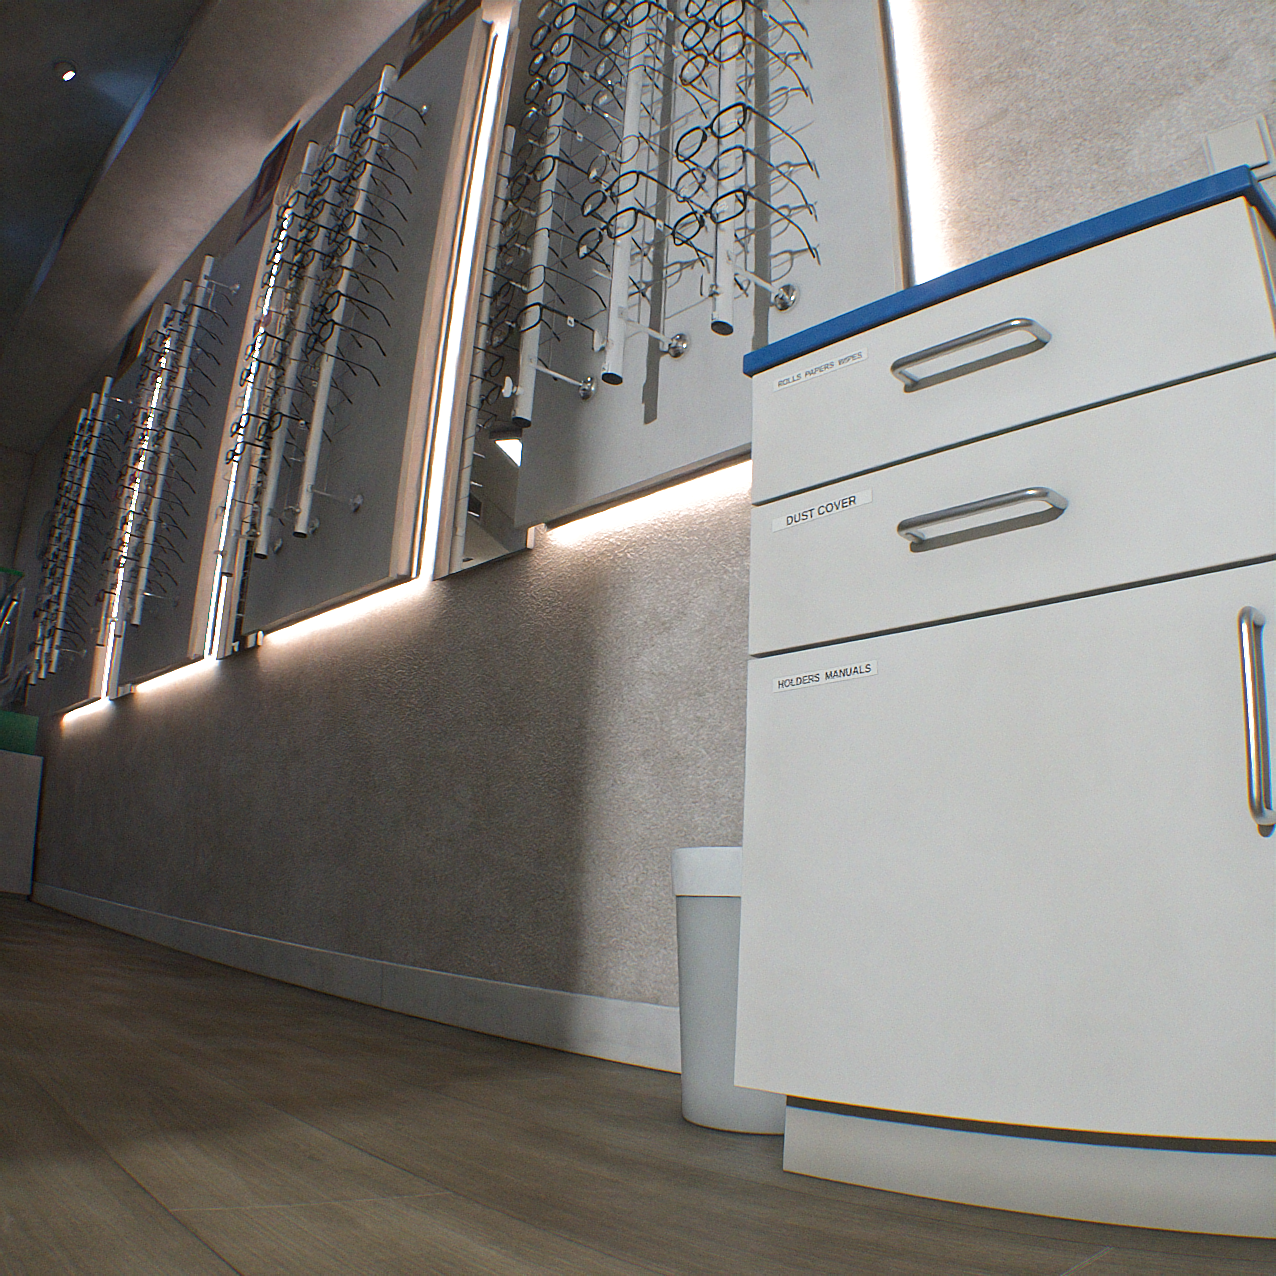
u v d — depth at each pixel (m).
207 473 3.306
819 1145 0.881
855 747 0.875
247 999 1.963
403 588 2.347
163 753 3.382
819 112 1.552
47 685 5.059
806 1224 0.728
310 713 2.575
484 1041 1.715
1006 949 0.738
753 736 0.958
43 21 3.375
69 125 4.020
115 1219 0.580
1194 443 0.706
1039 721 0.759
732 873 1.122
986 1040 0.731
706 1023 1.116
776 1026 0.871
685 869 1.168
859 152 1.473
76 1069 1.032
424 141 2.624
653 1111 1.182
